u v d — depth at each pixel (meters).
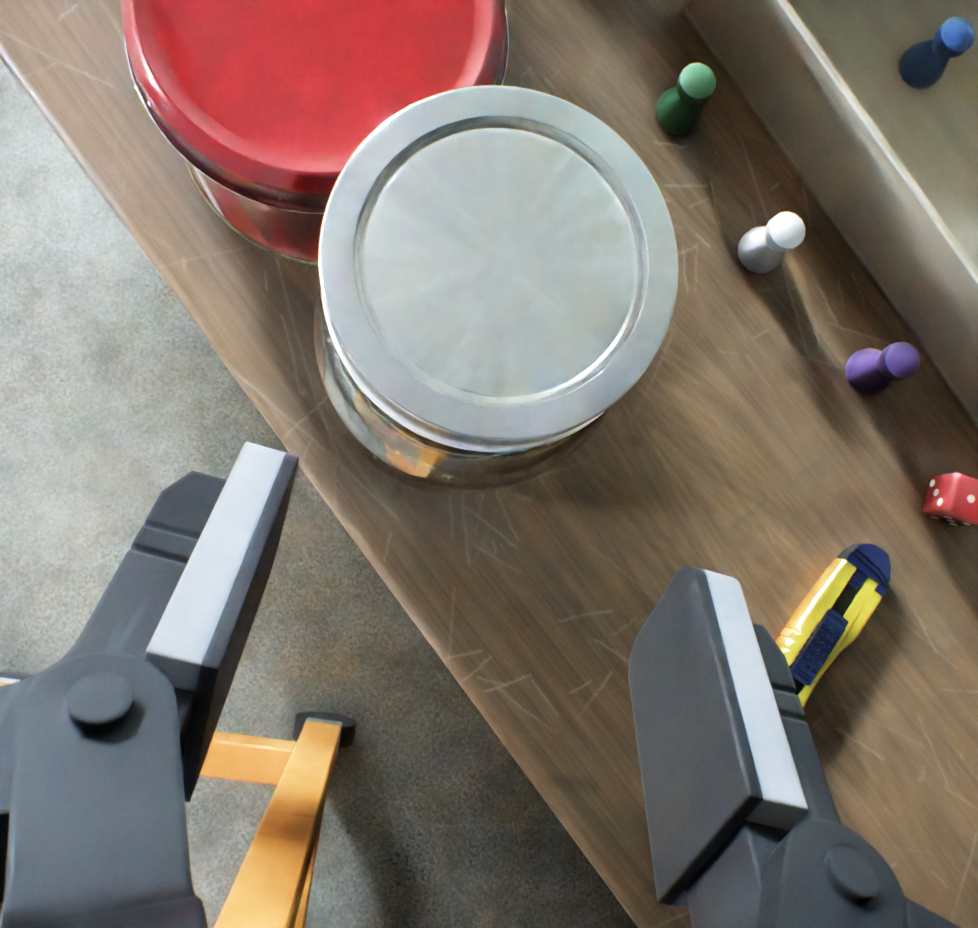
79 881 0.060
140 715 0.071
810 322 0.320
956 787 0.312
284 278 0.301
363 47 0.240
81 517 1.015
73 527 1.013
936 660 0.315
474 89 0.173
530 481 0.305
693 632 0.109
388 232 0.170
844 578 0.306
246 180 0.237
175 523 0.097
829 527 0.315
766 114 0.319
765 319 0.319
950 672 0.315
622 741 0.301
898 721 0.312
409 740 1.034
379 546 0.297
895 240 0.301
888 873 0.083
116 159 0.298
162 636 0.079
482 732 1.043
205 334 0.298
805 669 0.298
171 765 0.069
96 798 0.065
